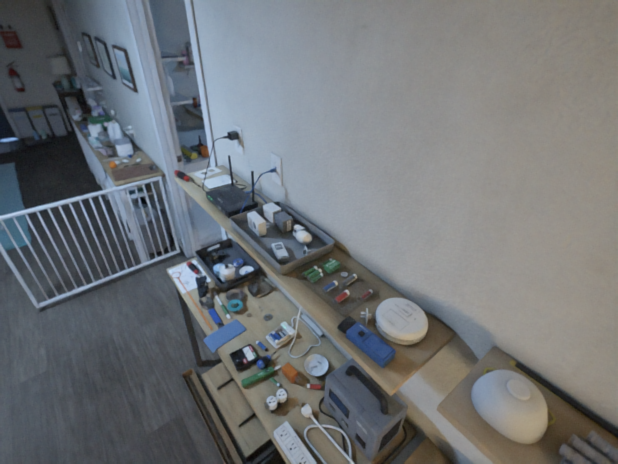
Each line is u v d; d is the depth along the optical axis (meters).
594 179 0.497
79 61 4.721
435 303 0.825
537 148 0.541
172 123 2.404
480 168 0.624
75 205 3.757
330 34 0.807
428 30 0.617
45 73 5.368
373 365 0.723
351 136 0.864
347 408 0.984
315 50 0.865
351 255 1.036
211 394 1.938
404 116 0.717
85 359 2.143
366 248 0.966
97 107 3.943
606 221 0.502
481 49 0.558
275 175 1.240
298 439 1.007
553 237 0.565
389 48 0.693
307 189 1.109
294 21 0.892
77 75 4.939
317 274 0.948
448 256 0.747
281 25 0.940
